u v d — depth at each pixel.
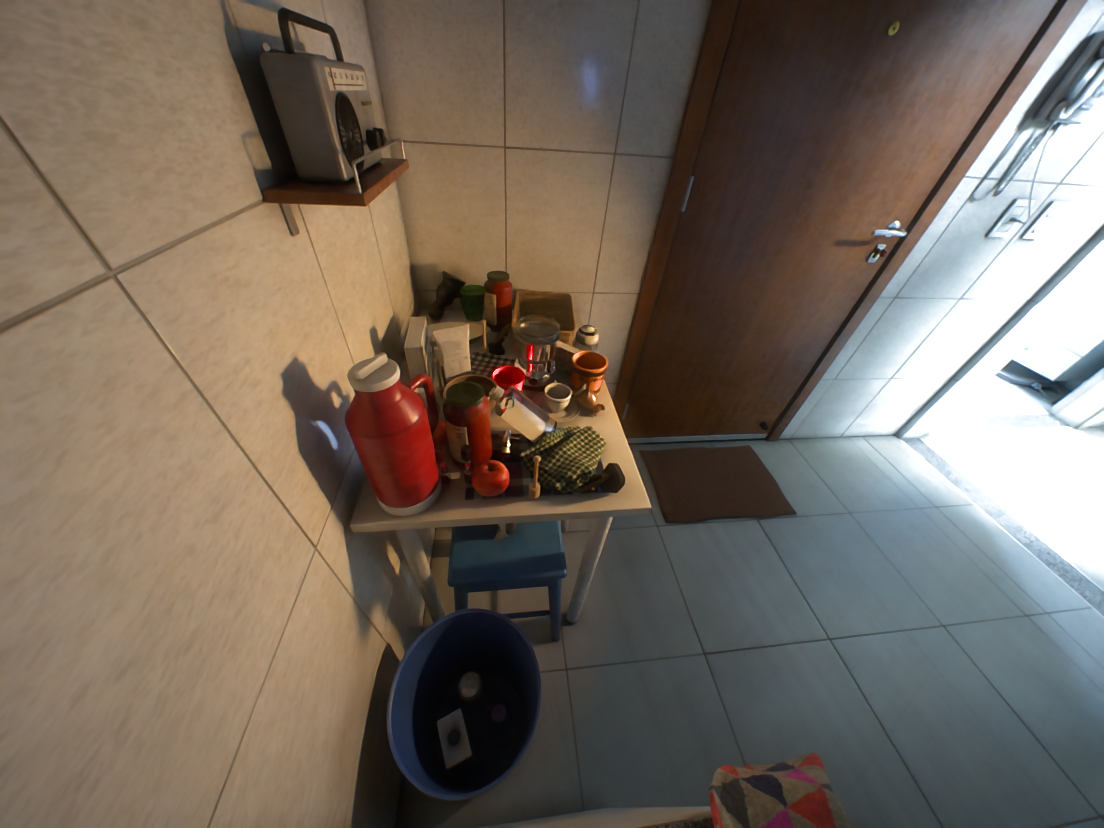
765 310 1.368
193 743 0.307
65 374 0.223
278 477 0.434
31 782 0.201
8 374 0.196
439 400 0.859
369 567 0.718
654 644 1.154
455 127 0.910
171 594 0.291
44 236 0.214
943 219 1.200
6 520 0.194
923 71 0.930
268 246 0.426
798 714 1.038
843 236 1.205
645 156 0.996
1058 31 0.892
